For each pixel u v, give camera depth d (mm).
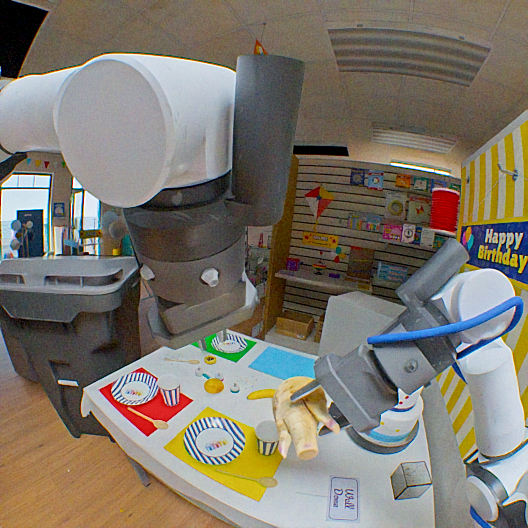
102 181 74
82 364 802
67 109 51
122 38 949
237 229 145
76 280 717
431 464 454
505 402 139
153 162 68
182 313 185
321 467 478
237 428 586
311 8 827
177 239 119
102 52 1034
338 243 2539
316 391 316
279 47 1309
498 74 744
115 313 888
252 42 1255
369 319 1448
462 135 1940
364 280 2404
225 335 275
